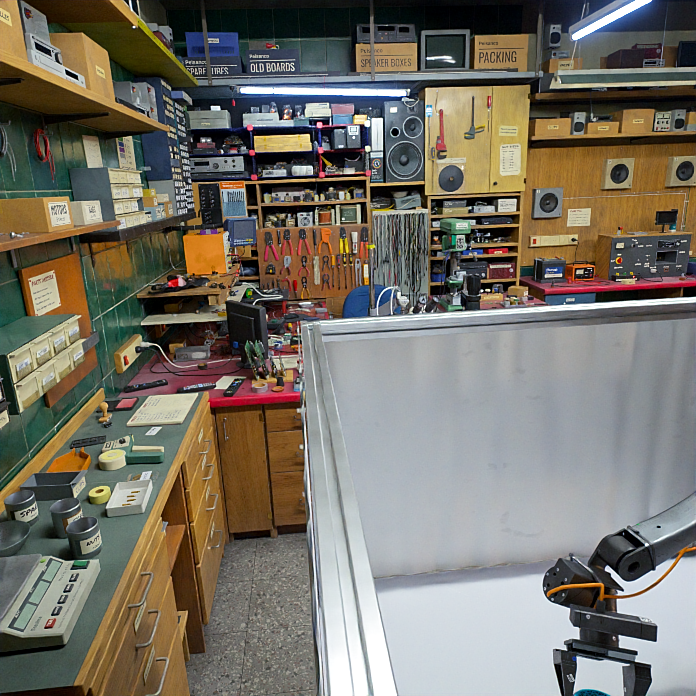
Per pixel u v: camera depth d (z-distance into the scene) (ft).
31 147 6.260
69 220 5.852
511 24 14.485
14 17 4.291
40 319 5.638
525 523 4.570
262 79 12.544
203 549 6.996
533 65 14.818
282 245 14.345
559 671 3.091
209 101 14.345
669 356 4.278
